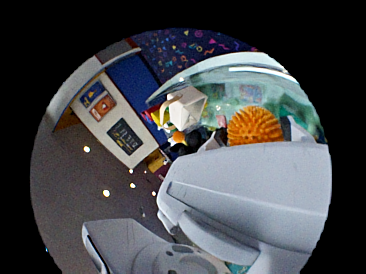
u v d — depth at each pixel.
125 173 3.569
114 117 1.352
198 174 0.070
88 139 1.876
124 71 0.647
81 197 0.987
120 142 1.808
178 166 0.107
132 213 2.338
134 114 1.573
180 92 0.155
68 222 0.457
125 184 3.033
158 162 8.518
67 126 0.767
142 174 5.752
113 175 2.593
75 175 1.010
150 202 4.025
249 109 0.057
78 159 1.223
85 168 1.412
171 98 0.151
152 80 1.150
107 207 1.577
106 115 1.203
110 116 1.278
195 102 0.167
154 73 1.014
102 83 0.580
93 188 1.443
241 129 0.068
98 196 1.486
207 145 0.100
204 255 0.059
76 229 0.546
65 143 0.767
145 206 3.349
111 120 1.353
